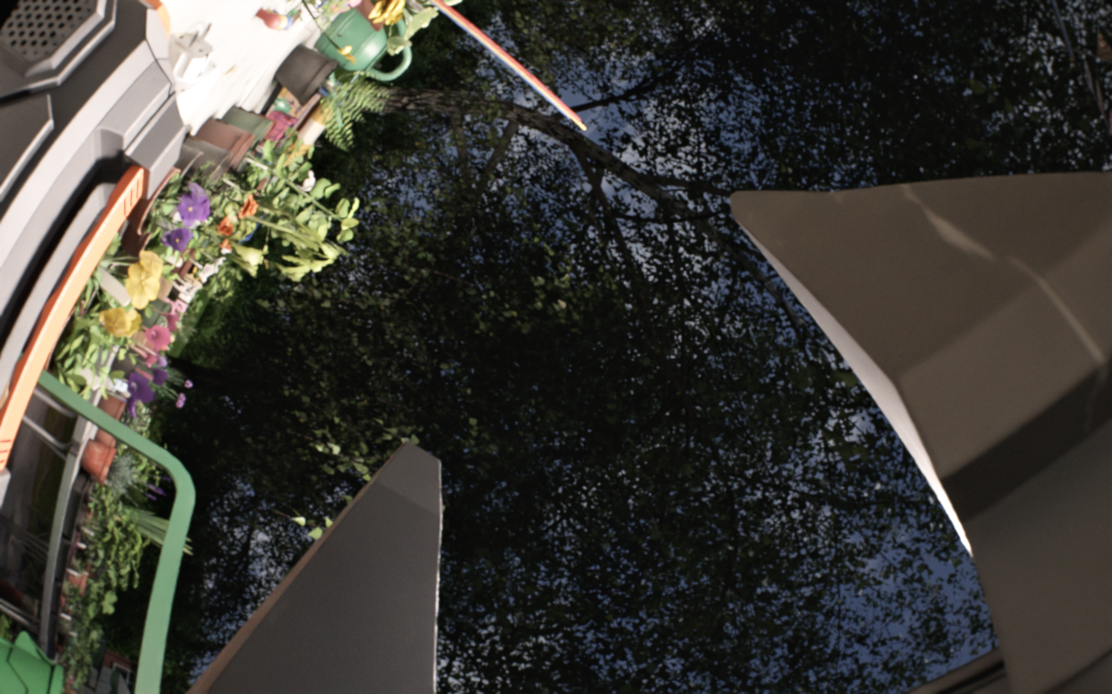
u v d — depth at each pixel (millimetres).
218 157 772
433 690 107
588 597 5661
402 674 104
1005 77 2758
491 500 4786
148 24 128
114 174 159
